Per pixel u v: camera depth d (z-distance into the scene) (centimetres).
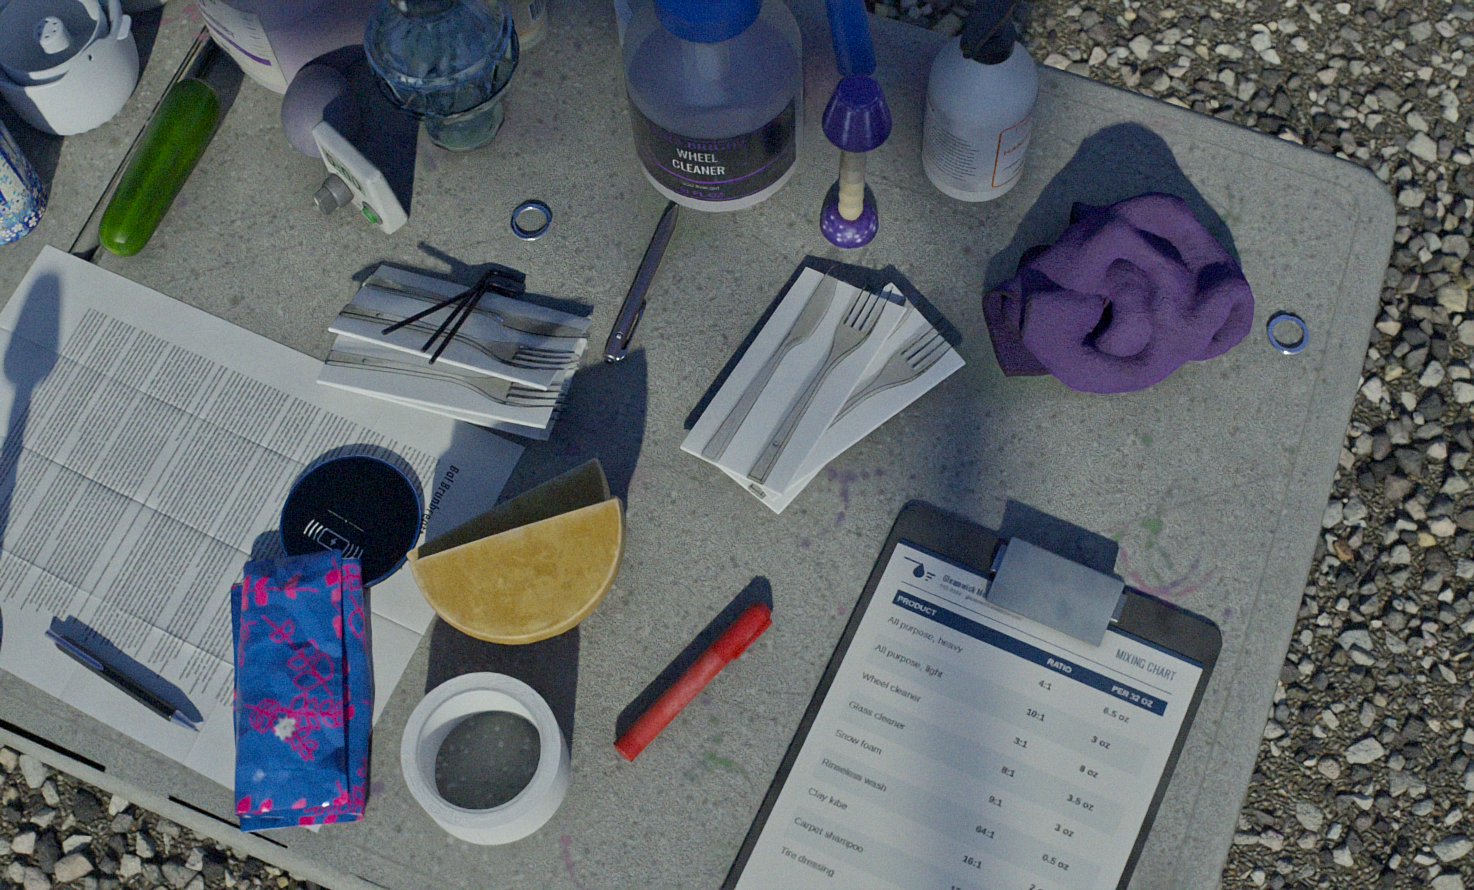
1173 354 119.7
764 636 116.6
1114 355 120.2
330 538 120.0
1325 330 123.3
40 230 132.2
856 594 117.4
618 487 121.3
